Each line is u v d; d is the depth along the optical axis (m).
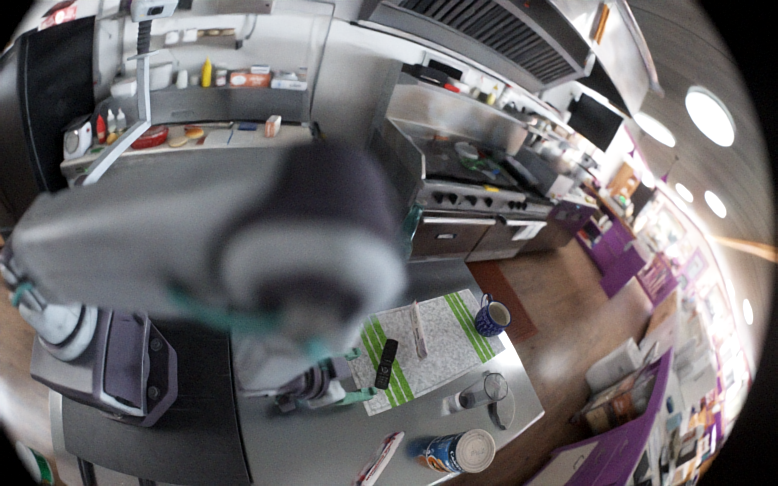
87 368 0.146
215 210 0.065
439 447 0.369
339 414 0.425
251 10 0.963
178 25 0.934
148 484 0.176
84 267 0.071
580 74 1.293
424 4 1.003
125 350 0.237
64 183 0.731
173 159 0.084
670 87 0.700
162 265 0.076
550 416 1.325
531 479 0.855
